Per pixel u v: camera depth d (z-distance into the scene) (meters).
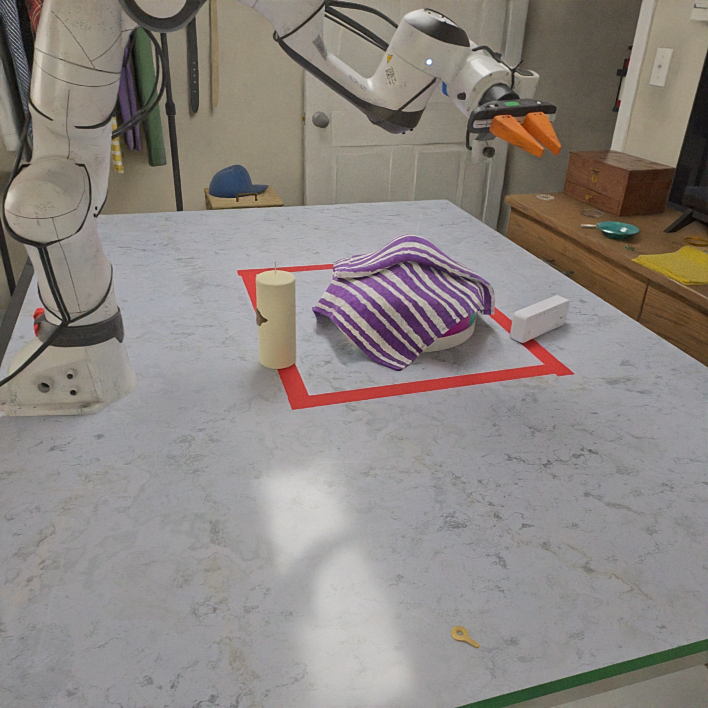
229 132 2.915
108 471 0.930
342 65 0.994
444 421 1.073
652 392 1.179
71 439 0.994
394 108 1.017
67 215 0.878
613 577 0.787
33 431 1.009
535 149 0.918
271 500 0.888
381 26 2.745
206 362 1.220
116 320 1.064
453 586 0.766
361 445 1.006
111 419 1.045
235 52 2.772
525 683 0.659
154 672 0.655
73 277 0.978
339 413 1.083
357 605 0.737
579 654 0.691
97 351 1.048
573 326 1.417
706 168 1.788
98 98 0.886
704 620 0.735
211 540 0.818
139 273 1.602
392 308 1.236
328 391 1.143
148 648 0.679
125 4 0.801
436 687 0.651
